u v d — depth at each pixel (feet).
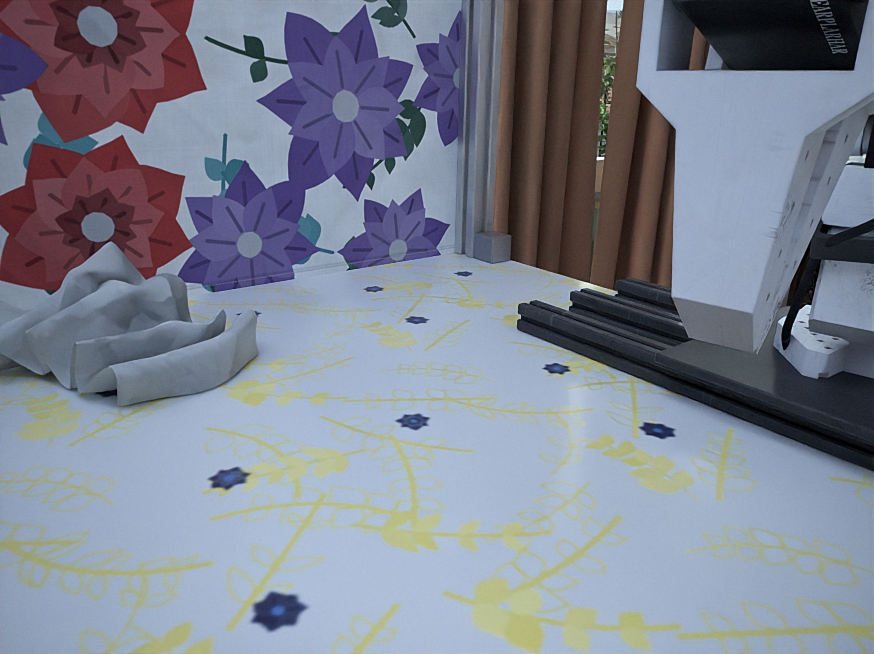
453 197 2.316
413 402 1.255
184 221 1.775
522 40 3.657
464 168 2.265
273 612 0.751
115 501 0.942
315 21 1.845
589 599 0.781
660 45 0.443
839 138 0.489
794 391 1.132
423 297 1.878
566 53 3.815
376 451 1.084
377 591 0.786
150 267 1.754
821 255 1.082
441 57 2.129
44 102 1.514
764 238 0.433
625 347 1.390
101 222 1.653
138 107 1.633
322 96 1.917
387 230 2.184
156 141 1.679
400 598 0.776
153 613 0.747
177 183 1.738
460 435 1.140
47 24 1.478
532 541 0.878
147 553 0.840
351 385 1.319
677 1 0.419
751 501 0.977
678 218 0.465
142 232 1.718
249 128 1.814
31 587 0.781
